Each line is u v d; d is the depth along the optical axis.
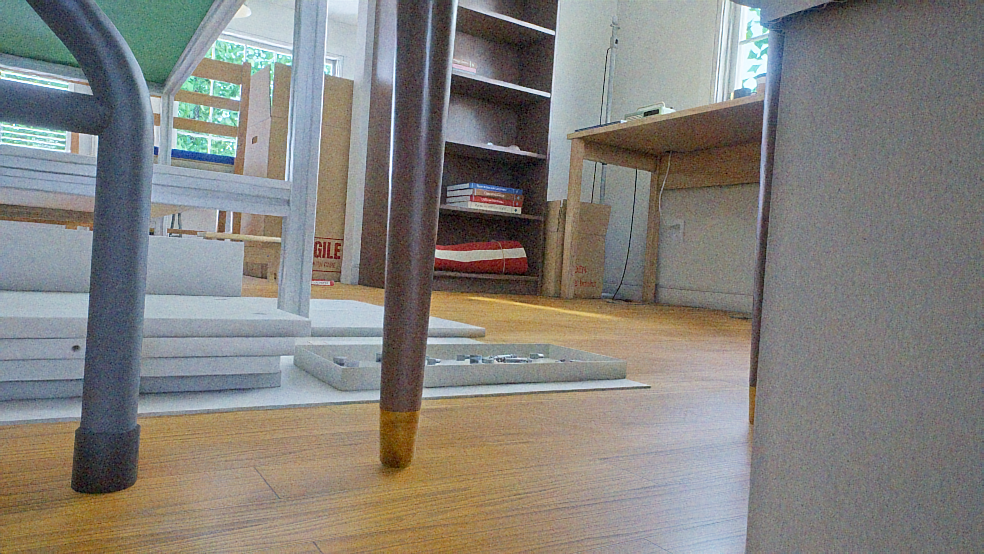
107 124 0.339
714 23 3.169
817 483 0.212
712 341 1.424
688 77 3.307
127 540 0.291
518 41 3.299
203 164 2.893
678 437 0.542
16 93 0.319
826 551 0.209
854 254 0.205
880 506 0.196
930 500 0.185
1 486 0.345
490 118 3.334
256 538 0.300
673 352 1.160
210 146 6.203
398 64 0.405
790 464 0.220
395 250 0.405
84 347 0.520
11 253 0.713
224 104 2.864
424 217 0.405
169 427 0.470
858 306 0.204
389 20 2.865
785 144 0.227
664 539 0.330
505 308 2.051
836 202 0.211
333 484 0.375
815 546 0.212
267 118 2.990
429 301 0.415
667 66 3.427
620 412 0.624
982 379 0.176
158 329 0.546
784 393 0.223
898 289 0.194
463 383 0.685
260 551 0.287
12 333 0.495
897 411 0.193
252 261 2.625
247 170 3.225
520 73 3.409
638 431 0.553
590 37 3.687
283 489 0.362
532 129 3.295
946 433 0.183
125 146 0.341
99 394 0.341
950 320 0.183
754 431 0.232
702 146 3.068
